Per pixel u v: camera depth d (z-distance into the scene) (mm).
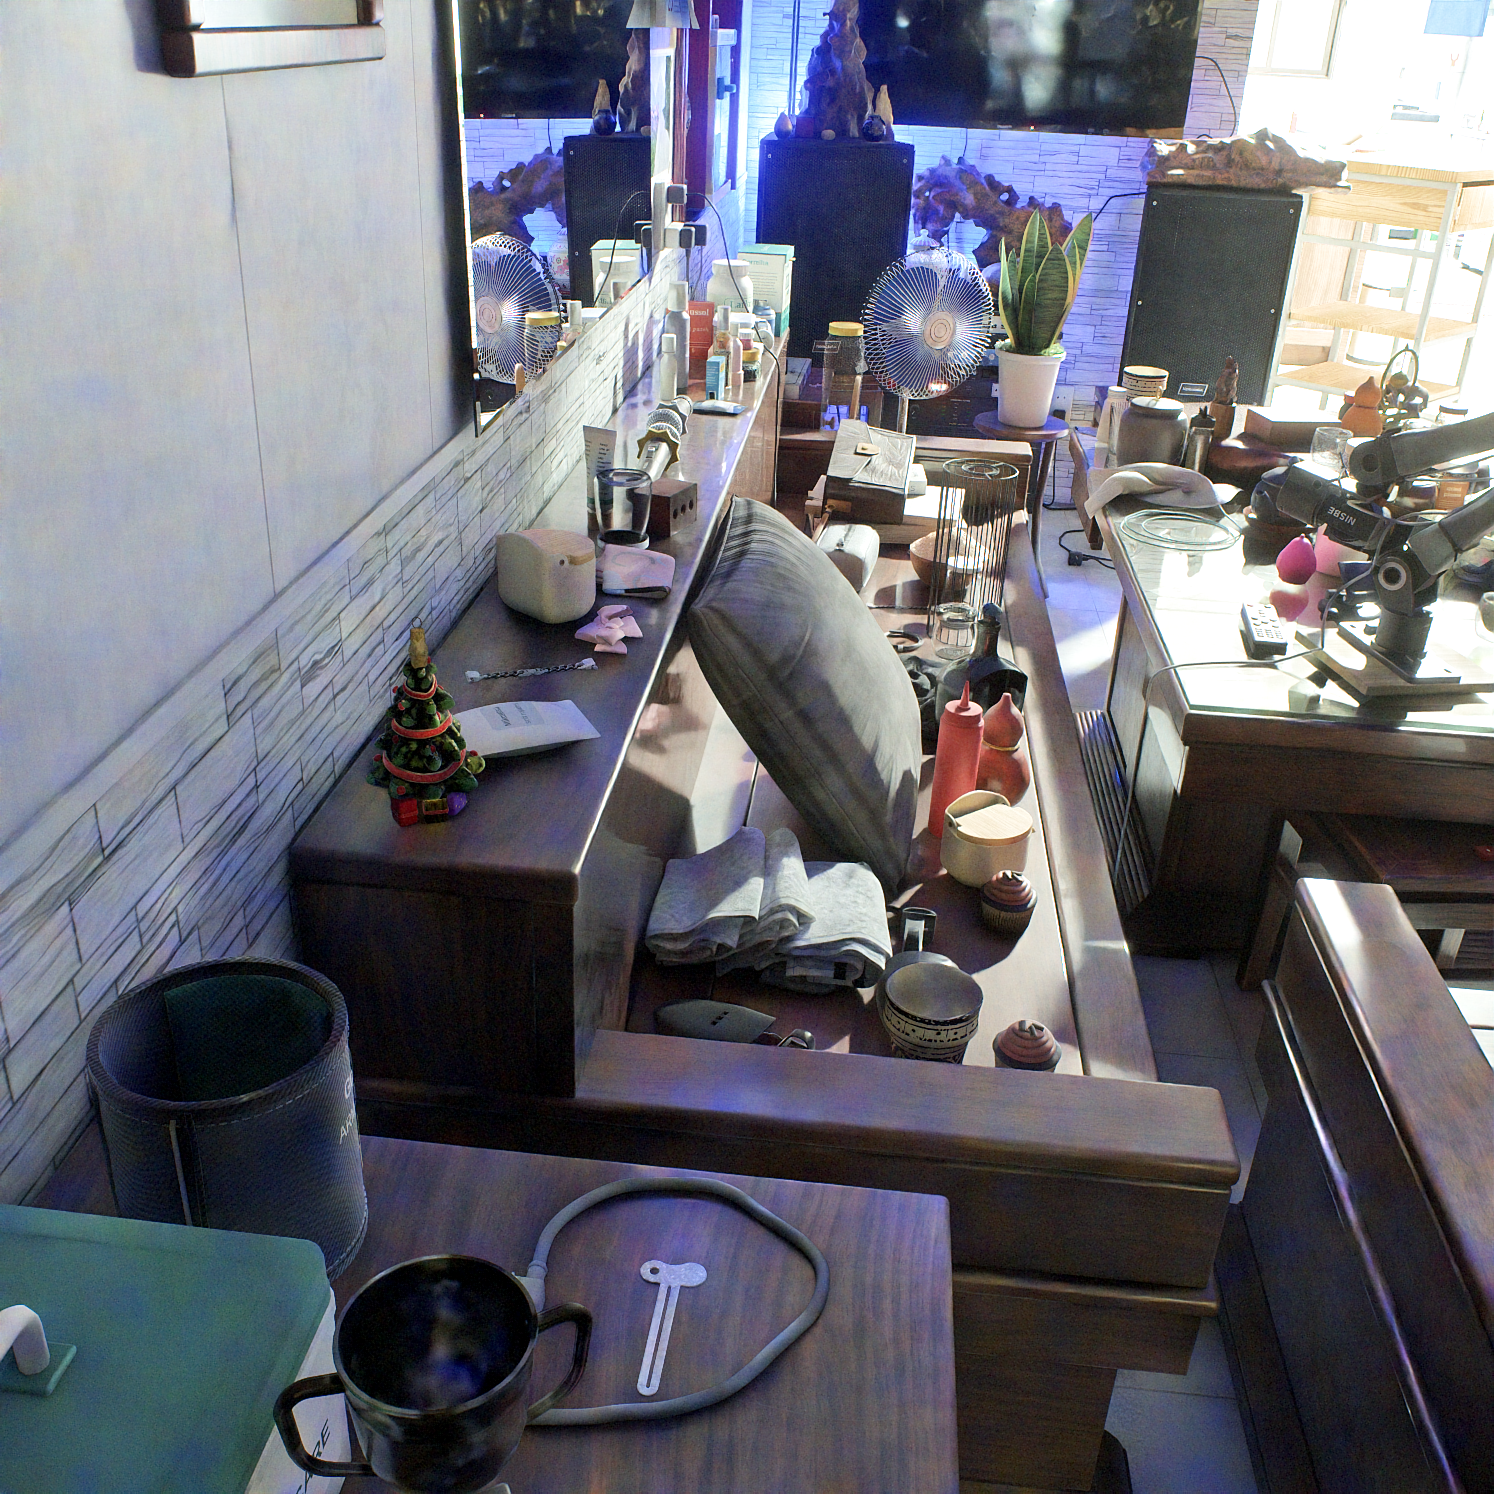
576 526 1835
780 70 4072
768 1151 1196
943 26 3901
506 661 1447
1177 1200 1174
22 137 705
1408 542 1923
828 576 1810
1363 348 6688
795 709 1646
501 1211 792
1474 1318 1058
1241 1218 1670
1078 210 4151
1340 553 2253
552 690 1390
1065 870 1782
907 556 2813
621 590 1618
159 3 818
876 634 1847
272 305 1016
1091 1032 1494
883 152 3654
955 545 2605
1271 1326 1529
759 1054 1253
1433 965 1412
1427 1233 1153
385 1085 1205
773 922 1518
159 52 830
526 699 1369
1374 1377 1231
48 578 763
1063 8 3852
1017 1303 1240
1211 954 2327
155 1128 664
